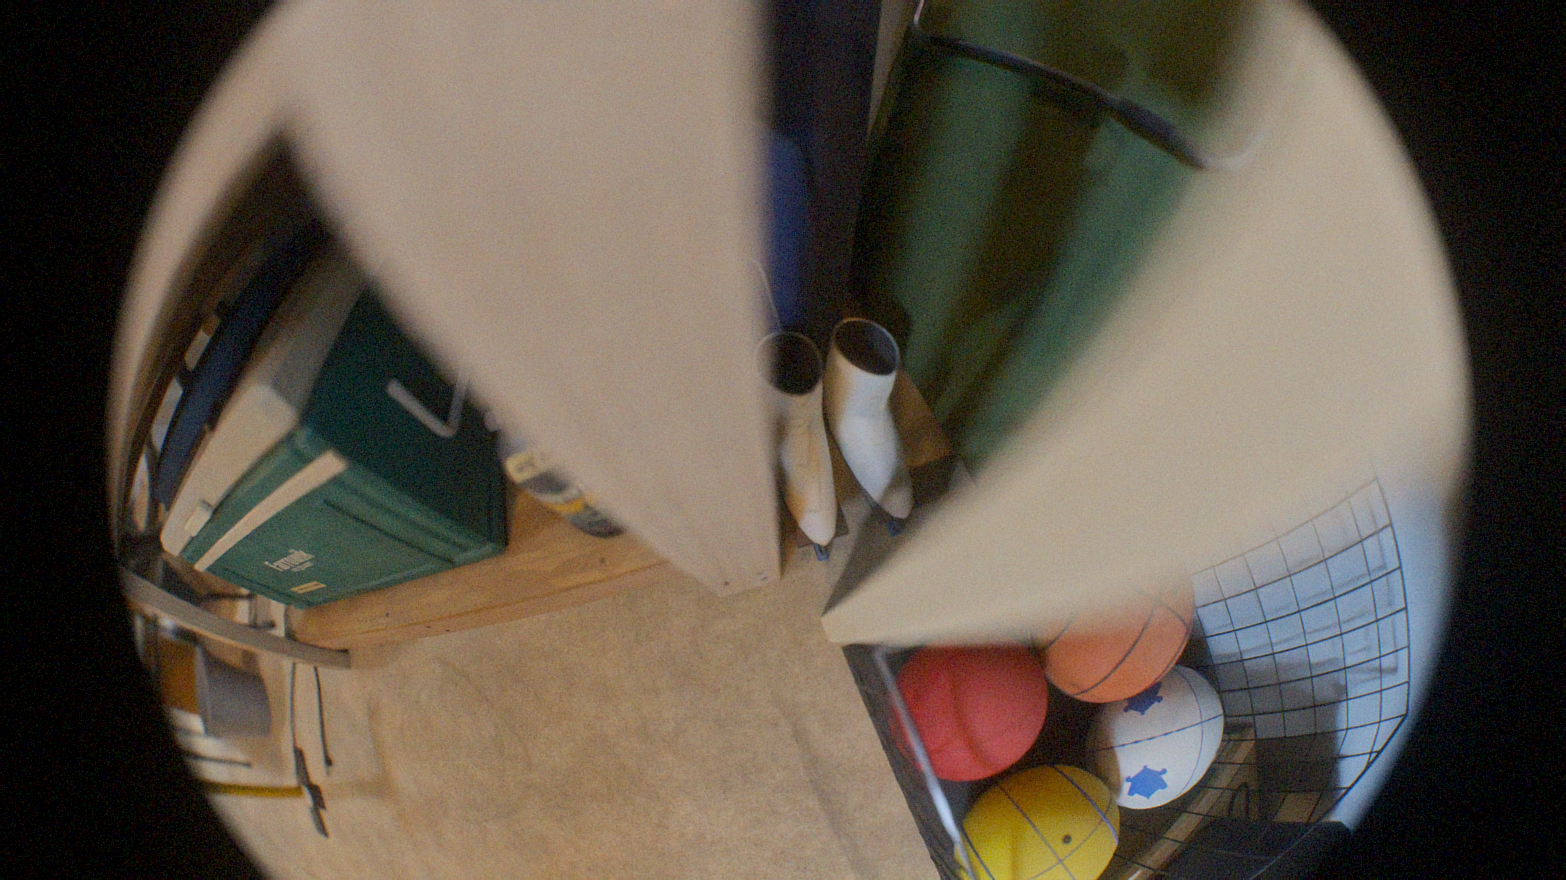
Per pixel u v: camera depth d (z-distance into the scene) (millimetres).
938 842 241
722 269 92
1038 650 363
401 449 240
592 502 330
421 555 302
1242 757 154
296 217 186
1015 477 71
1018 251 387
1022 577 75
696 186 70
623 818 338
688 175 67
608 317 91
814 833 343
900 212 559
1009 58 247
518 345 84
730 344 116
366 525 222
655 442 146
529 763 361
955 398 568
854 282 746
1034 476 65
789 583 526
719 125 59
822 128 311
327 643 298
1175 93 128
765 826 349
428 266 54
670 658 468
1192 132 137
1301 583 162
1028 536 70
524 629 469
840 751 408
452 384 346
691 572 330
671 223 76
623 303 89
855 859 318
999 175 366
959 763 265
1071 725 381
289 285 139
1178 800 254
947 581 112
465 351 77
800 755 405
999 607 86
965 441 564
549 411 109
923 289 567
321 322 140
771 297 452
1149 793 190
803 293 460
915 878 291
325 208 224
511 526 402
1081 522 55
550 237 66
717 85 51
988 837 228
